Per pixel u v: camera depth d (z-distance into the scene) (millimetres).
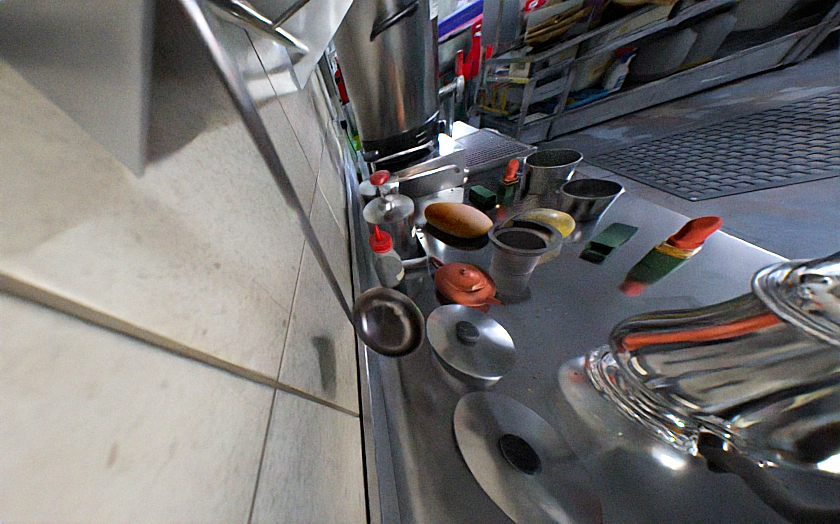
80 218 60
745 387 127
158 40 104
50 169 57
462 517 206
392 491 220
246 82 188
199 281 90
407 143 533
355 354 285
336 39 461
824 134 865
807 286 103
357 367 278
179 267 83
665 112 1291
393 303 185
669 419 187
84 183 63
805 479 154
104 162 69
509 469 173
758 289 115
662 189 987
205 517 70
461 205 445
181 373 74
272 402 115
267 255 146
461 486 219
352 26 409
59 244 55
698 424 148
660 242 262
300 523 108
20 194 51
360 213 687
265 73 247
